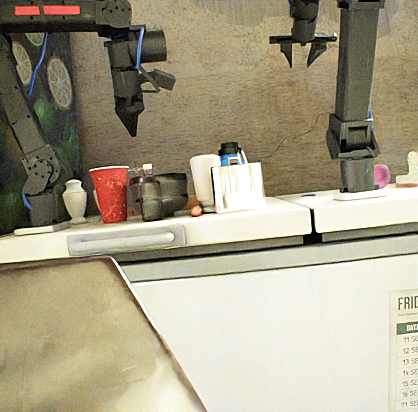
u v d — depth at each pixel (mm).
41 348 211
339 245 578
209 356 604
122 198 729
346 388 595
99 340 219
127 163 1272
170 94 1247
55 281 226
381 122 1213
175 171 1265
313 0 782
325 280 585
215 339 602
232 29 1220
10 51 676
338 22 1197
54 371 208
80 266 231
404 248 572
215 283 595
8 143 790
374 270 579
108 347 219
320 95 1219
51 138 998
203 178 685
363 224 567
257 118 1236
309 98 1221
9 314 214
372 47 570
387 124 1212
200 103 1244
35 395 201
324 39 879
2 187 755
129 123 786
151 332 226
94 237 585
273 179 1247
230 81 1233
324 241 591
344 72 599
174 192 693
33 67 922
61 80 1087
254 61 1224
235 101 1237
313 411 601
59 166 664
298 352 595
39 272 226
